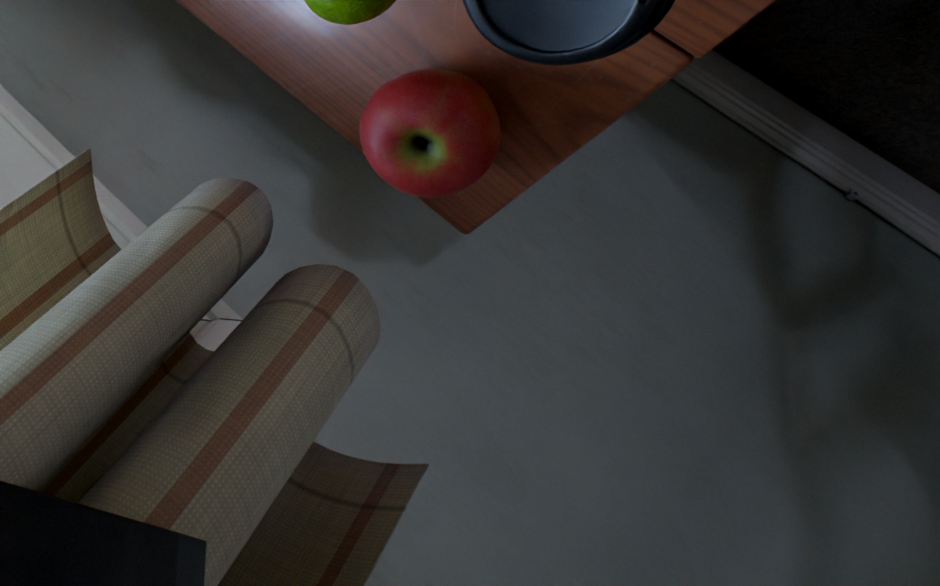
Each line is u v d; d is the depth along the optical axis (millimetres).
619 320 512
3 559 70
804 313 586
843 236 691
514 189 369
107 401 203
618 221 594
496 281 500
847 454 490
